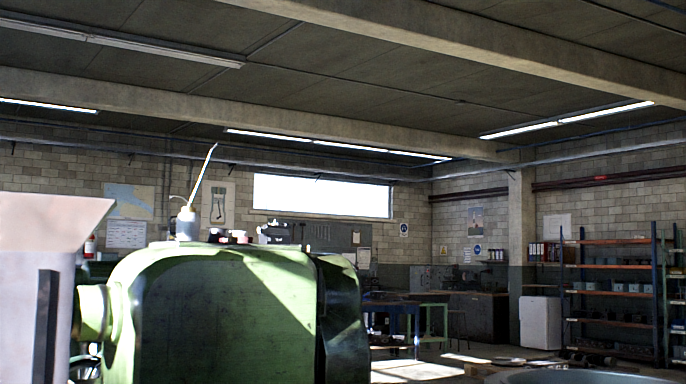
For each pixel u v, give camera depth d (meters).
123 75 7.790
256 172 12.092
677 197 9.429
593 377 1.500
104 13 5.845
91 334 2.043
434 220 13.919
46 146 10.221
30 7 5.736
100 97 7.981
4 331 1.590
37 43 6.692
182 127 10.725
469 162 13.148
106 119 10.236
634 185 10.024
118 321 2.052
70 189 10.350
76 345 4.659
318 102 8.891
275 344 2.178
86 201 1.808
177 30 6.240
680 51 6.513
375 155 13.031
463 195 13.105
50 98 7.700
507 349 10.777
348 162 13.034
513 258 11.504
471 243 12.926
